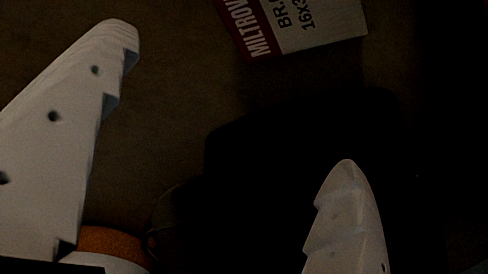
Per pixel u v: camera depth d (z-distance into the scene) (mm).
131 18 170
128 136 229
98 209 294
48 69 55
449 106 174
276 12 133
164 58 184
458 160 203
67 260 293
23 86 209
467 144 191
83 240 299
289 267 152
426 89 169
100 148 240
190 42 175
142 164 247
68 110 52
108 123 223
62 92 53
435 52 152
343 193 80
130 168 252
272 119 192
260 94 192
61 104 52
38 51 190
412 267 129
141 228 308
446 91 167
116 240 300
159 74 192
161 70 190
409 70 164
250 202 178
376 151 159
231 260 170
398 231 138
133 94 204
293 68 177
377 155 158
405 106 181
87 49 59
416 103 178
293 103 190
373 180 153
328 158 167
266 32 141
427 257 132
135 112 214
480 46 142
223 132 209
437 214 194
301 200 164
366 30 131
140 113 214
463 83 161
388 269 69
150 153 238
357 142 164
